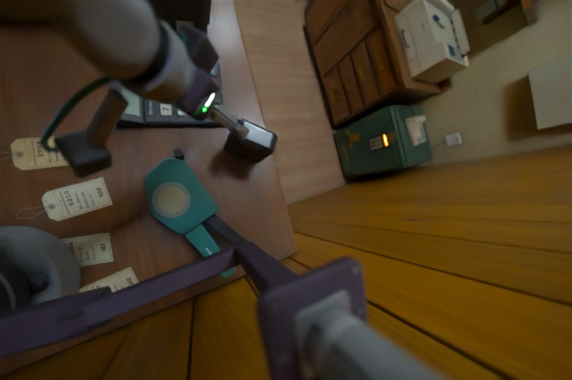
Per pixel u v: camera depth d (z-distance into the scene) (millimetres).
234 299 295
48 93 233
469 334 136
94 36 57
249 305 269
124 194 278
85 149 101
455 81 1078
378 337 58
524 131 870
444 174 893
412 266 254
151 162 298
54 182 235
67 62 244
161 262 299
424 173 1116
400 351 52
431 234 329
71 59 246
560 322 119
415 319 168
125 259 274
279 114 1417
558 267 165
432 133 1296
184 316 273
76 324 144
